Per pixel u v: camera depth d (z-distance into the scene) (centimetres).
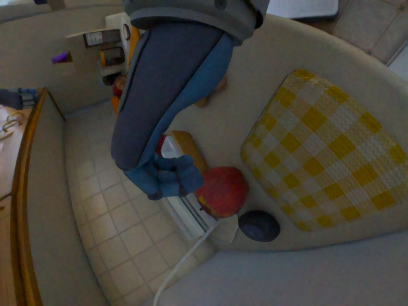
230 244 35.1
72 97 73.0
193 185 10.7
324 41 5.6
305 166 10.2
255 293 13.1
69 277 22.9
